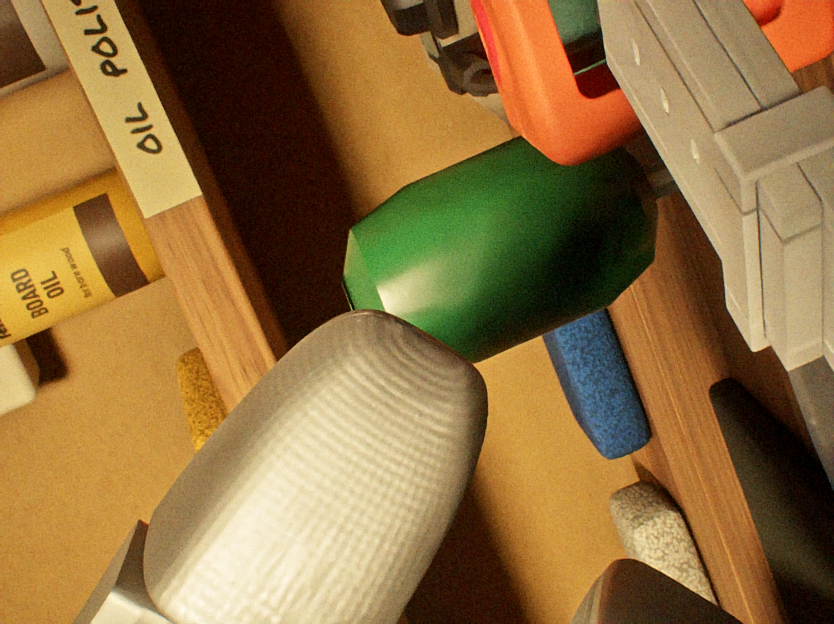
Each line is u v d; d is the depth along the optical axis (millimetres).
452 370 160
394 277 306
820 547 396
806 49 259
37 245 584
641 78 156
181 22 657
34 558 709
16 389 651
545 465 733
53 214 587
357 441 156
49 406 691
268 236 686
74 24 503
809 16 258
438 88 679
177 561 160
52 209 589
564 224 305
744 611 602
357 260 311
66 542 709
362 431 156
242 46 663
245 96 668
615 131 258
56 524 706
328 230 689
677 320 499
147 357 692
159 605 160
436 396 158
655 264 497
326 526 157
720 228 143
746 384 443
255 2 659
